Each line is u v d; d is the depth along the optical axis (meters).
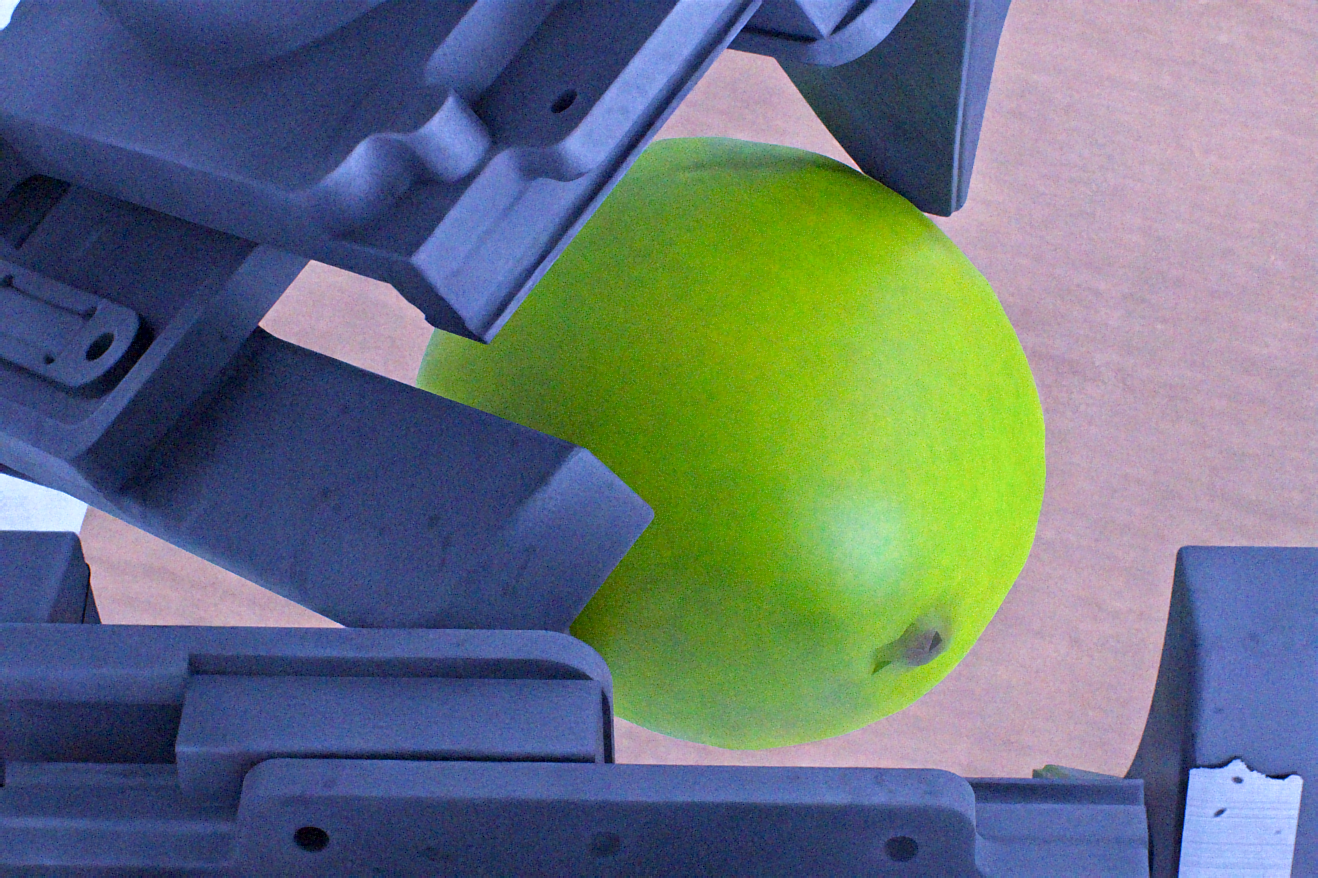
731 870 0.254
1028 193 0.631
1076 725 0.600
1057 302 0.624
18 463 0.344
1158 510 0.613
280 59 0.308
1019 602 0.607
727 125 0.633
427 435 0.303
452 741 0.257
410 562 0.293
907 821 0.251
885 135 0.411
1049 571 0.608
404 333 0.618
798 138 0.633
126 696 0.262
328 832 0.254
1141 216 0.630
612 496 0.292
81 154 0.329
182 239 0.341
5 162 0.347
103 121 0.321
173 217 0.345
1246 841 0.275
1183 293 0.626
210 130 0.307
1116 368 0.621
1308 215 0.631
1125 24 0.642
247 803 0.252
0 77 0.340
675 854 0.254
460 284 0.288
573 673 0.262
